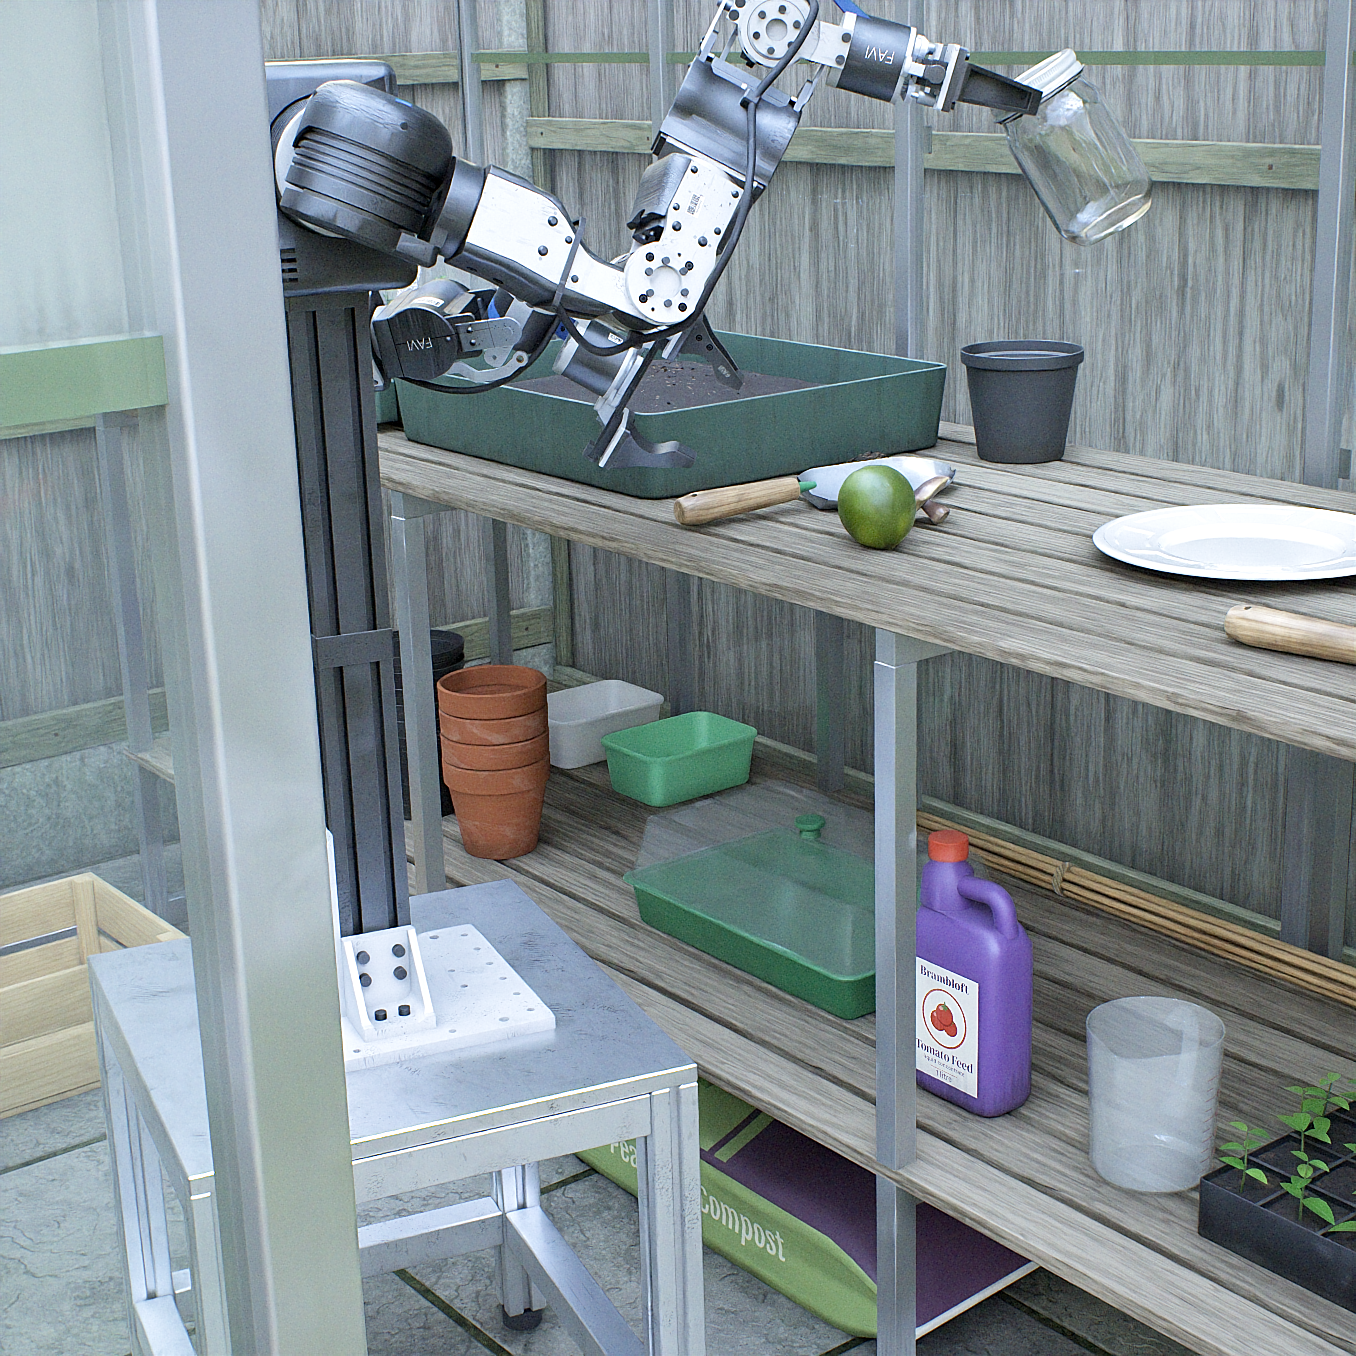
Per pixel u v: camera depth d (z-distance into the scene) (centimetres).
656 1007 228.2
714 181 160.5
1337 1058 213.1
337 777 180.2
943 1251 222.5
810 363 262.5
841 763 288.8
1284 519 202.4
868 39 163.1
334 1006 50.8
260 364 46.3
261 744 48.2
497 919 207.3
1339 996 224.5
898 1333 200.2
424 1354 223.1
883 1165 196.5
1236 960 234.3
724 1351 222.2
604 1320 203.3
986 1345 221.8
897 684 182.7
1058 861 254.3
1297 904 237.9
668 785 283.9
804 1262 227.9
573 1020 186.2
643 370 196.7
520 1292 225.1
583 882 261.3
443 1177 171.5
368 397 173.2
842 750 288.4
